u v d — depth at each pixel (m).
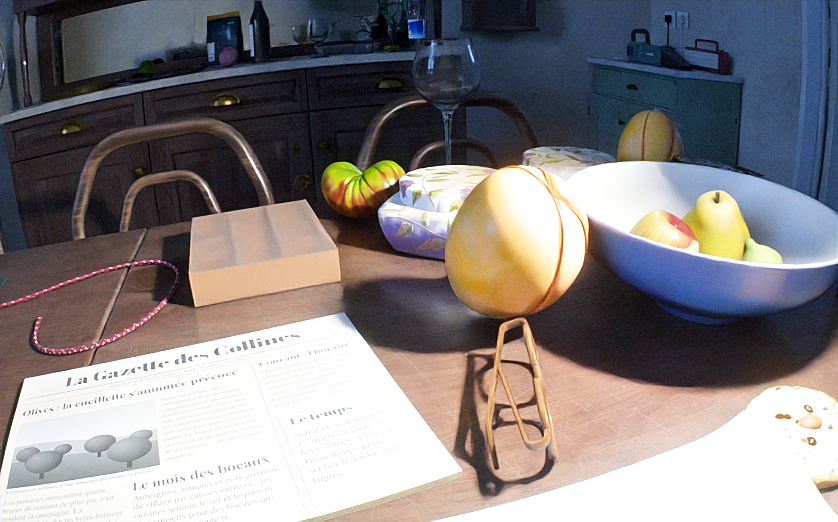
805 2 1.562
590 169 0.541
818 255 0.421
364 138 0.923
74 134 1.629
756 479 0.259
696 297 0.357
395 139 1.959
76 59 1.888
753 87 1.994
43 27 1.784
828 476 0.237
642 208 0.564
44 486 0.268
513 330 0.448
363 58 1.804
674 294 0.370
